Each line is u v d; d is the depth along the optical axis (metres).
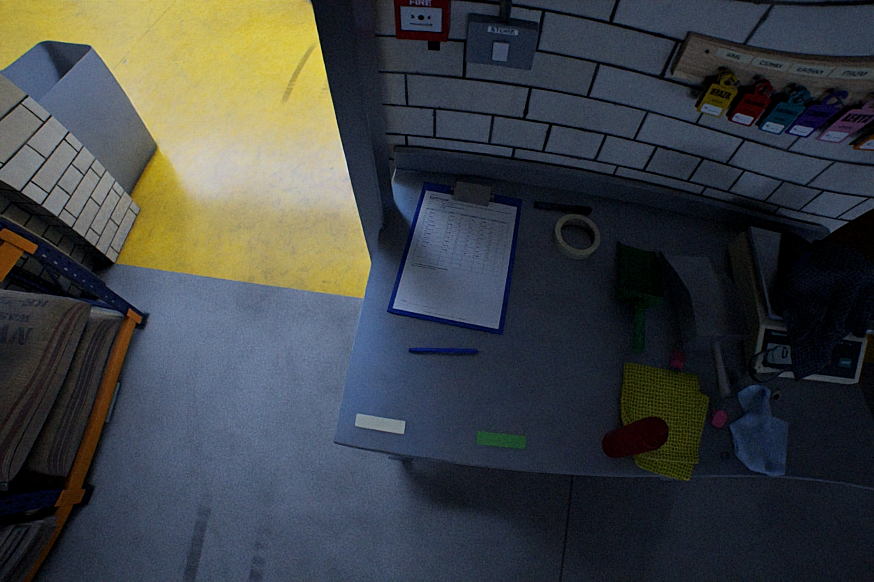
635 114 0.770
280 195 2.055
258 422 1.592
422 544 1.416
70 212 1.550
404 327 0.838
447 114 0.864
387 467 1.537
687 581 1.324
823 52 0.557
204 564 1.335
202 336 1.737
